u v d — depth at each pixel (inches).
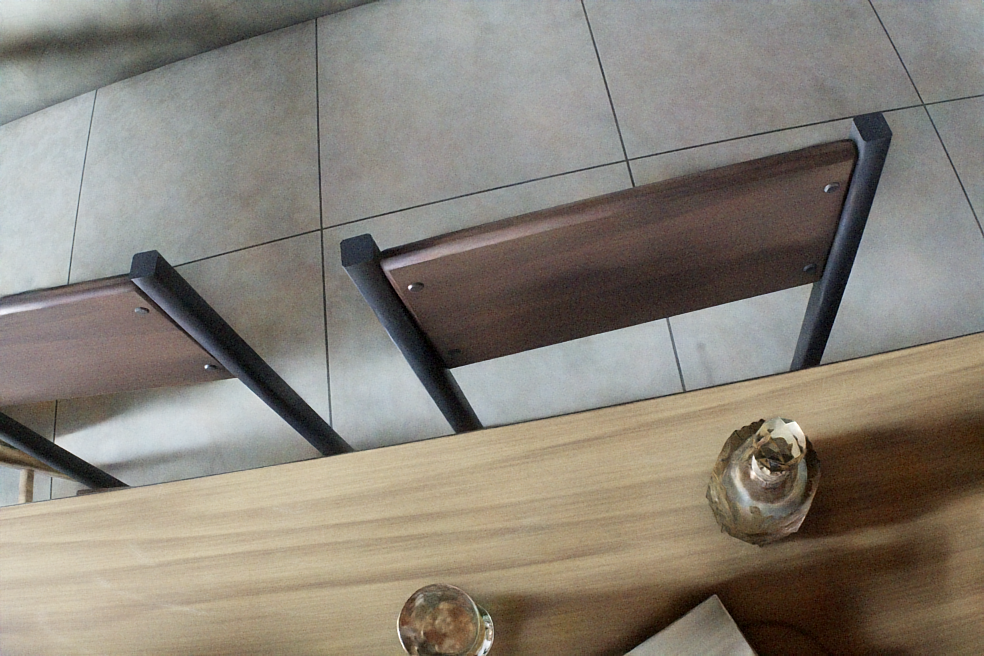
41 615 25.59
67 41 71.70
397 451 25.41
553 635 22.32
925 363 23.03
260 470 26.09
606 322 27.04
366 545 24.42
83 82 76.81
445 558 23.80
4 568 26.59
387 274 22.46
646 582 22.38
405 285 23.03
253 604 24.37
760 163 20.95
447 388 29.03
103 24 70.83
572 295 25.05
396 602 23.56
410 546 24.15
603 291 25.13
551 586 22.87
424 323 25.15
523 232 21.69
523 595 22.93
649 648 21.04
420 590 21.09
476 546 23.76
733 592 21.77
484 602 23.07
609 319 26.88
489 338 26.73
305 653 23.46
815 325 29.21
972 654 19.59
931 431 22.23
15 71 73.53
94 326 25.71
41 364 28.21
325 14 74.59
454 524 24.15
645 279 24.87
